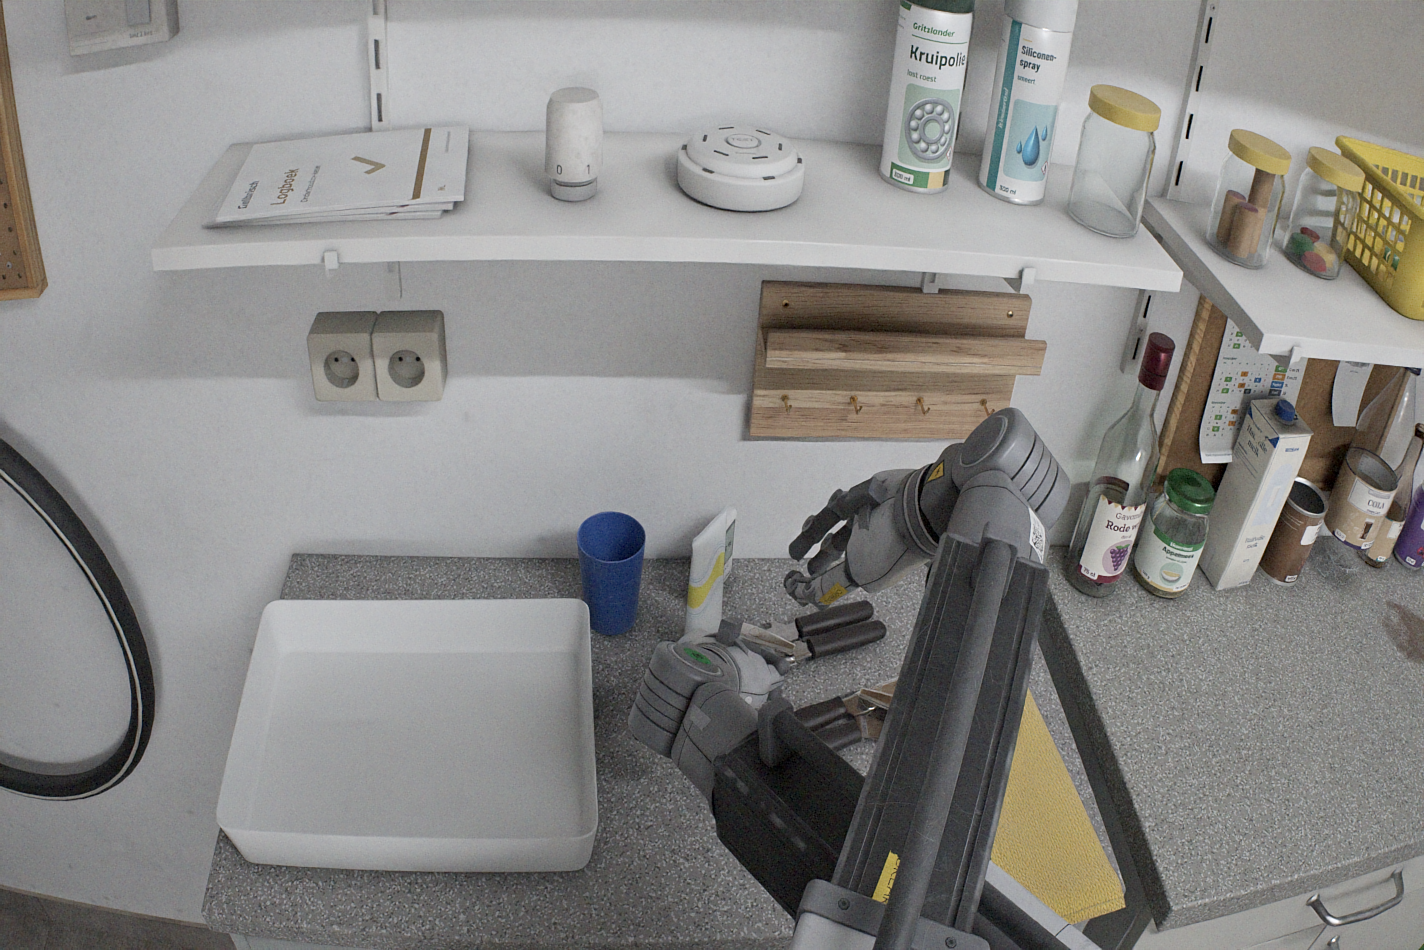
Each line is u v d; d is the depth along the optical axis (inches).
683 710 29.18
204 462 42.07
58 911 61.11
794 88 36.11
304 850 32.01
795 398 42.55
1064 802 37.58
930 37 30.87
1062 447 45.98
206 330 38.68
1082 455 46.35
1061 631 45.13
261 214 28.55
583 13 33.90
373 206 29.33
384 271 37.84
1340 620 45.78
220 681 49.32
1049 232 32.47
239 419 41.11
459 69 34.47
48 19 30.56
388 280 38.06
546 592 44.71
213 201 30.26
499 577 45.15
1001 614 21.49
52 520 39.91
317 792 35.25
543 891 33.58
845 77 36.01
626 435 43.48
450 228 29.17
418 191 29.94
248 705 35.77
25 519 42.62
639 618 44.01
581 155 29.99
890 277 40.60
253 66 33.24
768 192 30.82
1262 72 36.51
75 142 33.43
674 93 35.83
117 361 38.84
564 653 41.91
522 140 34.74
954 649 20.81
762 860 25.07
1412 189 37.58
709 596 39.71
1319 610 46.31
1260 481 43.30
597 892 33.78
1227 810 36.86
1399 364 31.89
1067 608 45.64
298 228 28.85
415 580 44.50
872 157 35.85
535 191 31.44
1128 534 44.13
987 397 43.38
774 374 41.85
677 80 35.58
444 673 40.43
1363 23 35.23
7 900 60.54
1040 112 32.17
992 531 21.09
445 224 29.36
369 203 29.25
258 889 31.87
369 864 32.87
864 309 40.60
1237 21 35.29
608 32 34.37
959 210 32.96
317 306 38.78
